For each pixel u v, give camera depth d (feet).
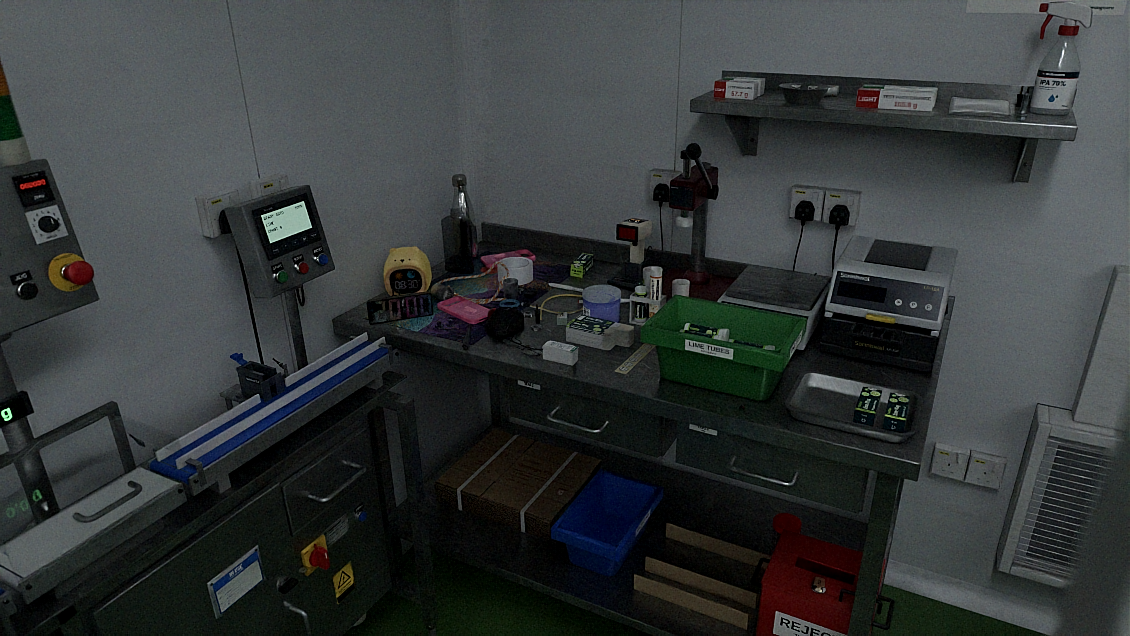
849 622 5.547
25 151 3.937
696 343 5.152
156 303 5.236
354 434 5.726
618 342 6.001
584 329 5.984
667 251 7.364
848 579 6.180
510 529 7.347
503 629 7.174
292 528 5.306
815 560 5.965
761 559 6.267
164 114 5.035
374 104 6.726
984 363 6.581
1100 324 5.928
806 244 6.907
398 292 6.674
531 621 7.258
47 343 4.648
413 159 7.323
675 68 6.858
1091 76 5.497
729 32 6.530
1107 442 6.041
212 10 5.200
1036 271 6.130
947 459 6.934
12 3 4.155
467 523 7.432
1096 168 5.689
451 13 7.411
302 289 6.113
